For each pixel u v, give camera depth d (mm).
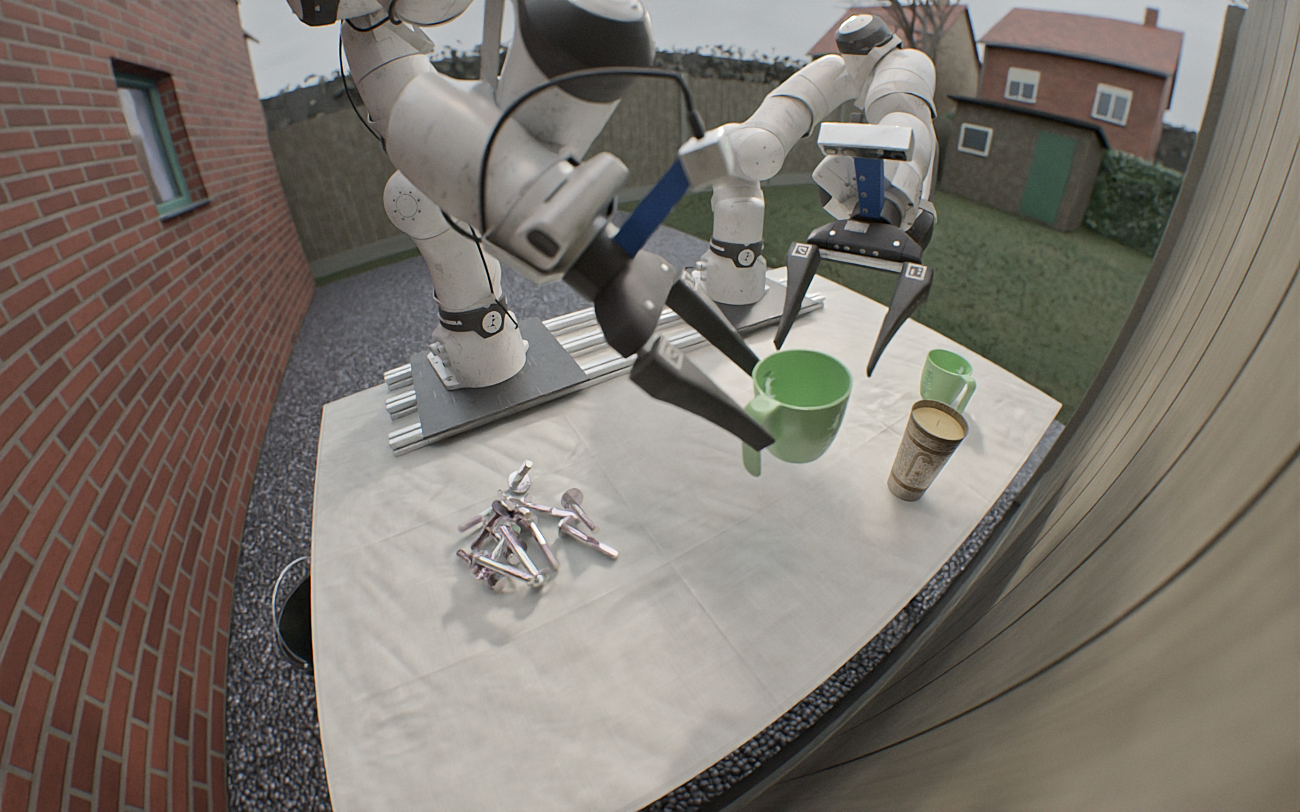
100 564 595
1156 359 379
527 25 210
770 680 365
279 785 696
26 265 477
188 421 1218
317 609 414
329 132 3388
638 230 286
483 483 588
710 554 489
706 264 962
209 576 1050
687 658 390
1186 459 151
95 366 745
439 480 593
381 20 373
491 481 591
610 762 310
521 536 516
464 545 503
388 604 431
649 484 582
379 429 689
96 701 411
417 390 718
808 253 437
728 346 398
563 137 293
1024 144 5953
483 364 701
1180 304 357
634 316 279
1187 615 78
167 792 454
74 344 662
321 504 549
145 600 710
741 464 605
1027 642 231
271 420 2012
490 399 688
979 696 231
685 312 386
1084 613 172
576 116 273
